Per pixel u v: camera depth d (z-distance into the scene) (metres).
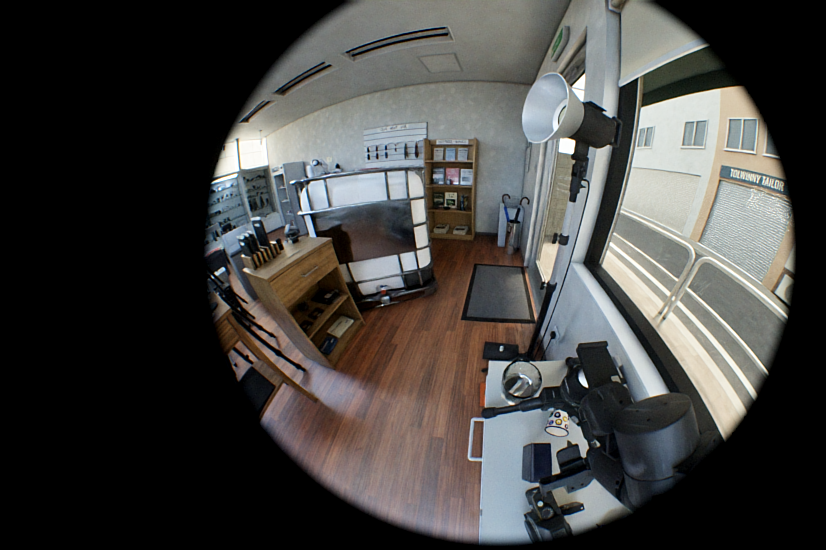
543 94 0.365
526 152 2.433
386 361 0.962
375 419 0.620
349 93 1.727
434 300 1.572
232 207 1.436
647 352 0.385
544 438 0.252
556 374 0.391
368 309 1.343
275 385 0.362
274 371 0.375
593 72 0.536
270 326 0.838
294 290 0.579
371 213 1.053
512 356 1.092
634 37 0.284
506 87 2.031
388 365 0.940
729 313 1.464
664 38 0.185
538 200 1.869
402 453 0.503
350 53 0.920
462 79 1.925
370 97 1.959
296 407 0.468
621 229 4.909
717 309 1.586
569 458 0.122
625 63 0.384
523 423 0.283
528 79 1.850
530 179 2.126
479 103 2.148
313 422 0.453
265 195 2.386
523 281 1.958
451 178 2.622
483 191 2.793
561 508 0.115
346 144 2.292
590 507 0.109
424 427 0.653
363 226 1.057
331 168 2.463
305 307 0.779
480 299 1.640
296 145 2.119
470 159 2.542
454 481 0.431
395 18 0.618
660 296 1.945
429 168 2.503
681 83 0.729
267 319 0.877
